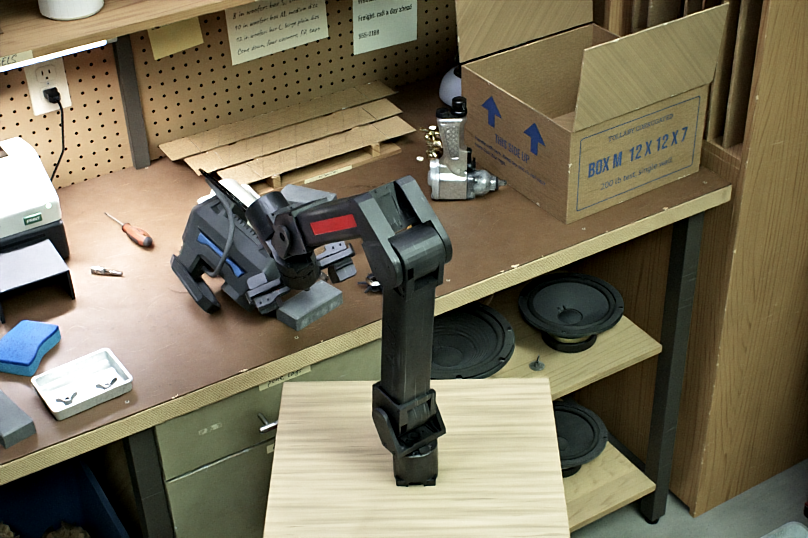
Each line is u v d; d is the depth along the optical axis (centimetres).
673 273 242.2
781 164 234.4
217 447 197.2
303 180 233.3
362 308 201.4
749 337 257.4
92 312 202.8
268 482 207.1
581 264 288.7
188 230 200.8
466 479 170.2
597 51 200.3
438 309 204.9
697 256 239.7
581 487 272.1
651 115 218.4
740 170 231.0
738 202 234.4
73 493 242.4
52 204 208.3
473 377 229.6
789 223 245.1
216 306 199.2
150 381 188.0
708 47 215.9
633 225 220.4
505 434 177.3
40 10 202.1
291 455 175.2
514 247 214.4
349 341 197.9
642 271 268.5
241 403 195.3
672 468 282.8
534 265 211.9
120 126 235.6
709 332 254.9
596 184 219.0
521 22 235.4
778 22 214.3
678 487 283.2
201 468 197.9
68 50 198.8
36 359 190.5
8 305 205.0
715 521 280.9
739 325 253.3
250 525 209.9
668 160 226.9
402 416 162.3
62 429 179.7
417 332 155.6
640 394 284.6
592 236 216.4
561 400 295.7
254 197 223.4
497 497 167.3
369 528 163.4
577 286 256.2
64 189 235.0
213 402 189.2
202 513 202.6
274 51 245.2
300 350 193.4
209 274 199.6
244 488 204.9
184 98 239.8
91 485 227.2
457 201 227.1
